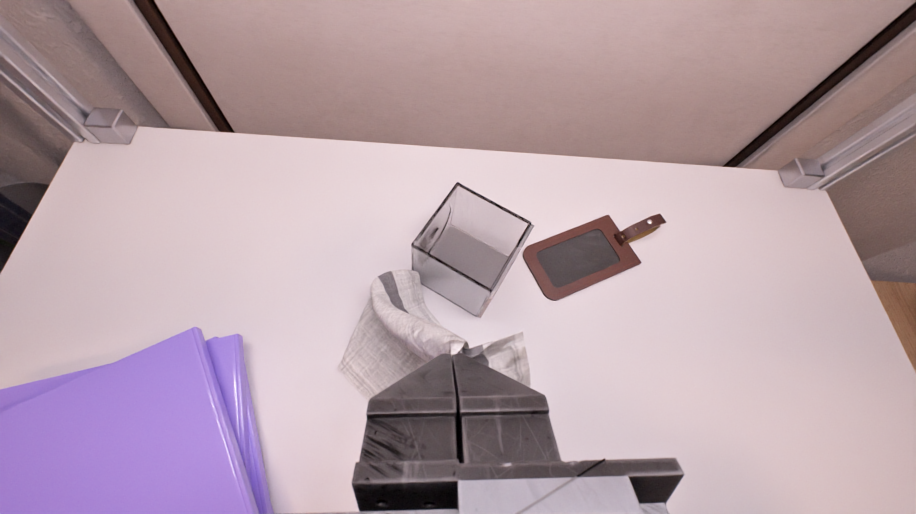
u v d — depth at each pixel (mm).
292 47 475
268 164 415
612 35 448
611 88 517
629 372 353
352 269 372
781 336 383
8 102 567
